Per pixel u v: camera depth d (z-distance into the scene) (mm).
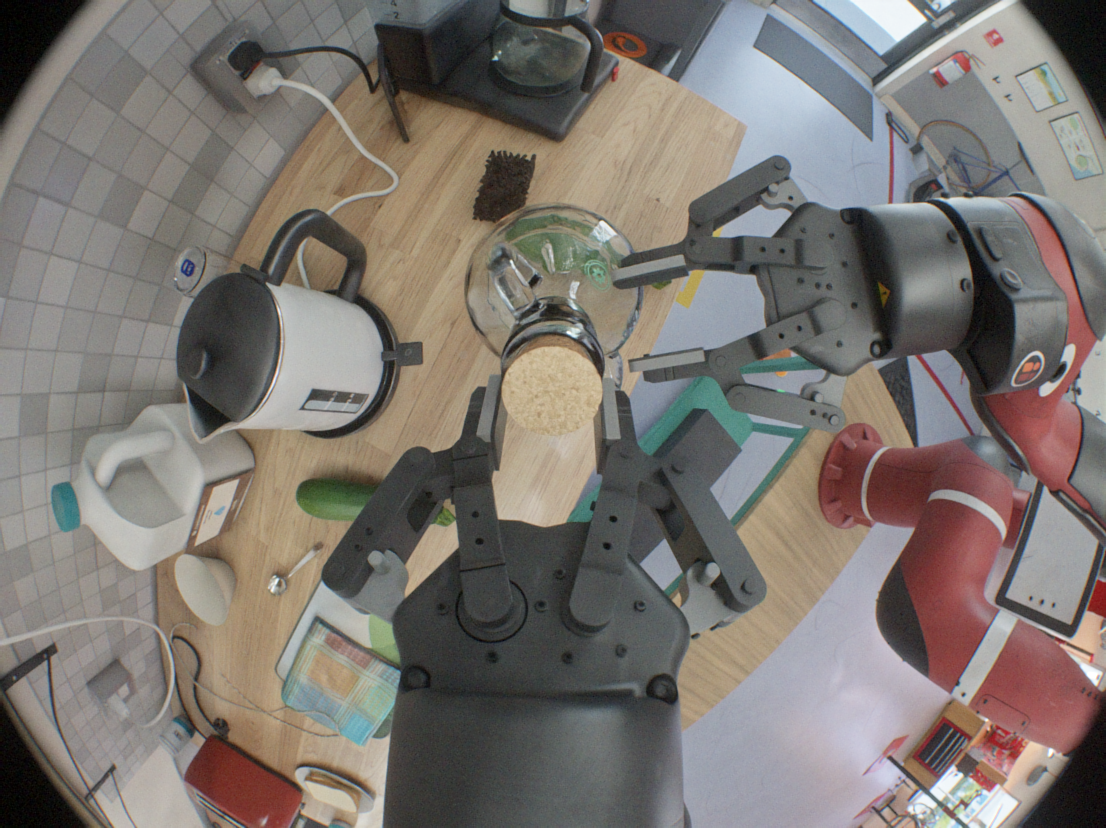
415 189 430
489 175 430
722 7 790
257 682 436
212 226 345
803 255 136
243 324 214
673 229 465
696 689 594
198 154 250
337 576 96
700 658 589
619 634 91
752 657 603
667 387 1425
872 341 137
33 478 127
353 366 339
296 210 413
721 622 98
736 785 1656
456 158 432
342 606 447
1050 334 57
